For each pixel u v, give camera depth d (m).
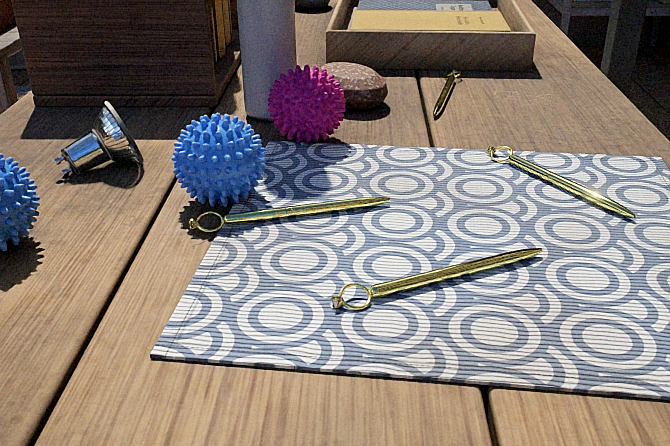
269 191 0.548
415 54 0.821
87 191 0.557
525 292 0.424
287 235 0.488
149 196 0.548
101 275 0.451
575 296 0.420
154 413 0.343
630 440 0.324
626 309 0.408
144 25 0.685
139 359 0.378
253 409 0.345
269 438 0.328
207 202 0.538
